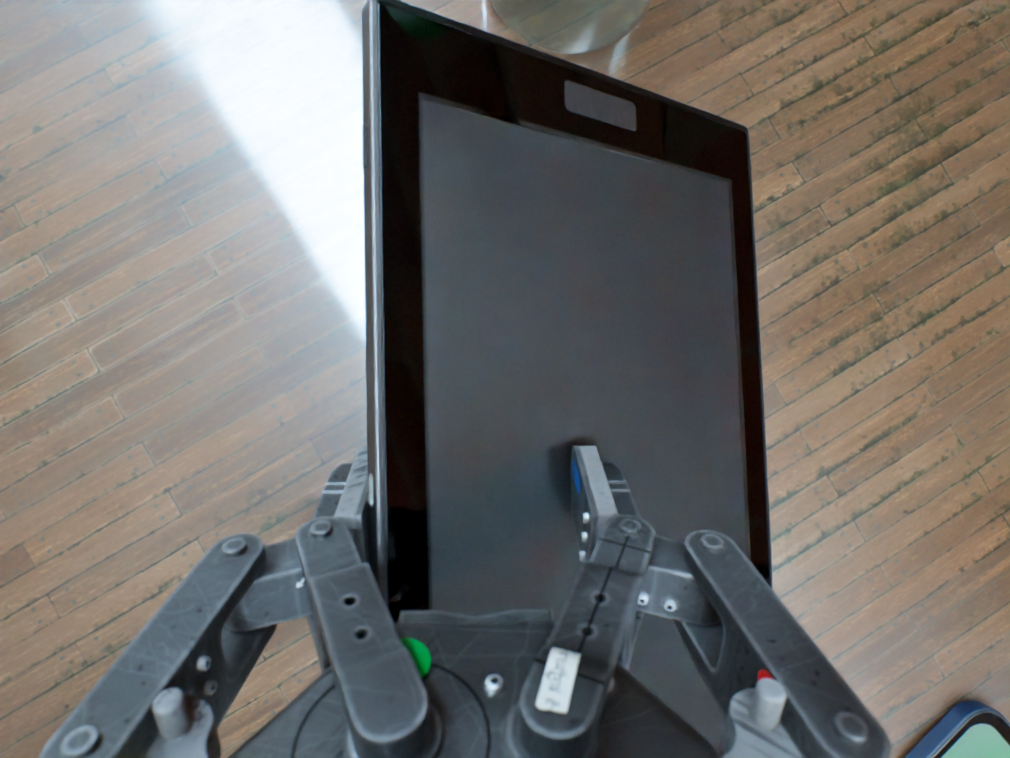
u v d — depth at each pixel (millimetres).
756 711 109
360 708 95
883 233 266
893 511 259
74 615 238
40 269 245
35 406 242
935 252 267
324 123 255
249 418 246
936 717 254
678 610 146
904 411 262
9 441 241
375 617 116
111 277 247
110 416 243
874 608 256
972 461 262
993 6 275
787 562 255
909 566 258
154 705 103
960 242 268
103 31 252
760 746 106
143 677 108
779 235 263
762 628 121
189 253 249
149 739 103
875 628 255
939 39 273
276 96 255
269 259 251
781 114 267
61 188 248
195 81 253
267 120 254
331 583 123
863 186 267
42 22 251
